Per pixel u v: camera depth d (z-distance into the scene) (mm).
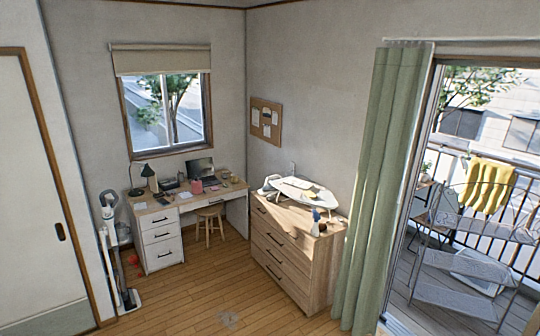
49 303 2075
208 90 3110
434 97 1765
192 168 3198
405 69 1497
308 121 2559
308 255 2223
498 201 2410
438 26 1551
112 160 2849
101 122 2686
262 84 3038
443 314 2486
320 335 2298
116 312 2479
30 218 1832
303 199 2252
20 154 1694
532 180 2498
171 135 3160
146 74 2711
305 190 2389
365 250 2044
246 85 3309
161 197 2863
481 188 2499
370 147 1808
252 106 3261
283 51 2650
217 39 2979
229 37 3036
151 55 2686
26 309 2007
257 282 2804
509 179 2350
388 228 1938
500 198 2392
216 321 2406
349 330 2340
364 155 1816
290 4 2452
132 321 2400
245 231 3381
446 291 2720
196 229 3331
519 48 1298
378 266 2046
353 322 2229
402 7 1688
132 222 2944
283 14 2550
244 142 3574
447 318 2450
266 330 2334
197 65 2934
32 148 1714
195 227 3613
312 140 2565
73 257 2053
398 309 2530
